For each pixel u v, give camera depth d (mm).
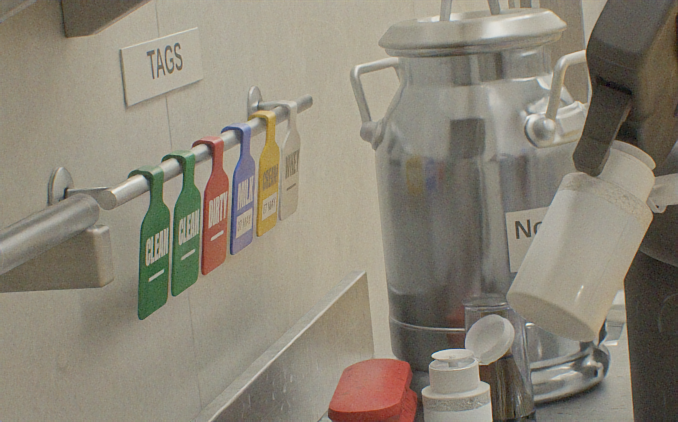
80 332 1504
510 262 1871
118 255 1596
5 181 1380
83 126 1536
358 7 2525
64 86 1501
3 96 1386
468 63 1876
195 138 1817
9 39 1402
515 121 1866
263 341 1999
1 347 1356
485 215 1865
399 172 1902
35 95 1444
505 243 1869
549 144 1869
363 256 2468
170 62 1746
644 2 1093
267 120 1844
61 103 1493
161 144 1720
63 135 1493
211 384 1820
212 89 1878
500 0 3741
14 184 1395
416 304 1918
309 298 2192
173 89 1753
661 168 1369
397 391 1724
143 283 1507
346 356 2056
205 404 1798
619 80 1108
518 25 1868
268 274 2033
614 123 1126
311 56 2267
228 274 1893
